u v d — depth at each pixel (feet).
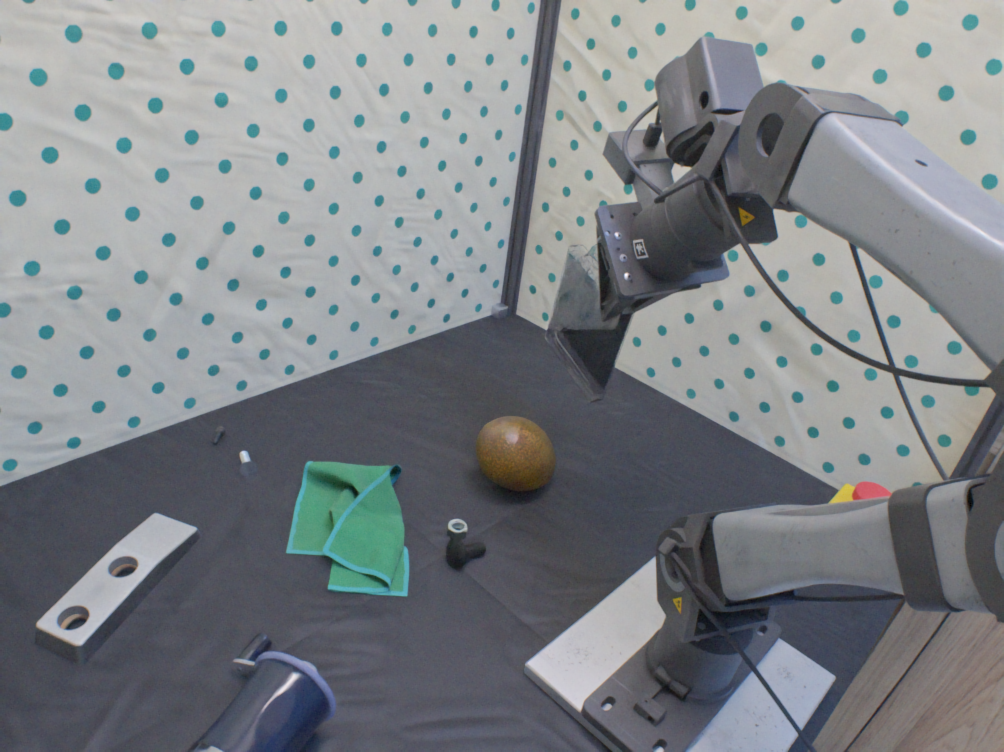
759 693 1.699
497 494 2.333
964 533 0.878
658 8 2.480
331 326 2.787
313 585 1.909
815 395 2.518
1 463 2.038
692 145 1.498
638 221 1.686
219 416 2.523
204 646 1.692
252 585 1.881
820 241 2.332
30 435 2.073
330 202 2.511
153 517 2.000
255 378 2.629
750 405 2.731
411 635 1.806
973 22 1.790
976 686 2.958
